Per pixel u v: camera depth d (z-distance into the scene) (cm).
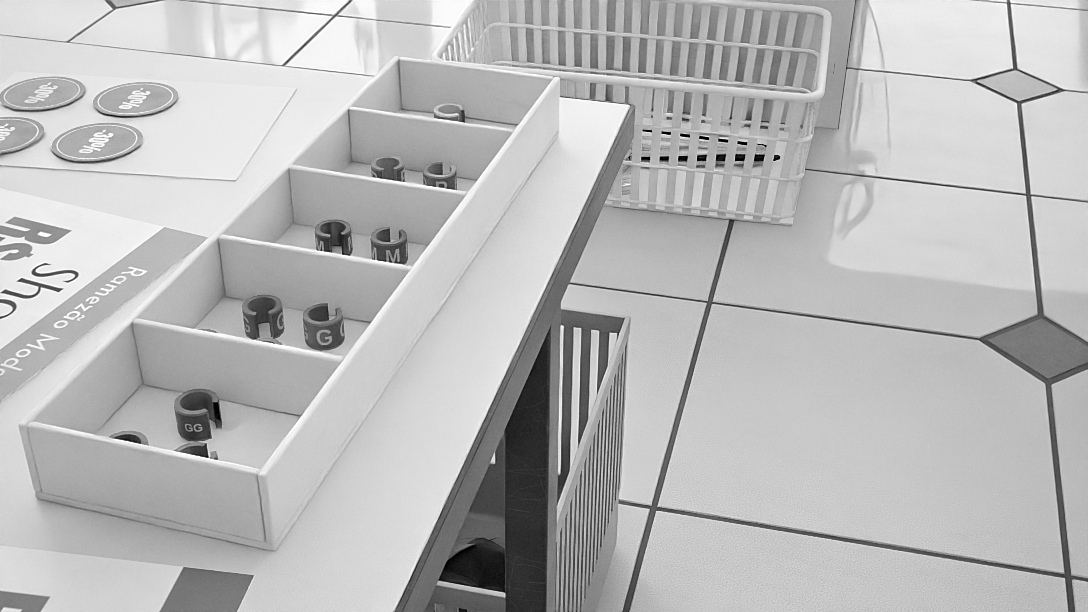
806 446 148.9
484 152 59.4
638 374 159.7
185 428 44.5
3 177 60.7
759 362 162.1
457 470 44.2
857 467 146.0
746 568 133.0
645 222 190.0
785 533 137.2
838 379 159.4
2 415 46.3
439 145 59.9
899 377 159.9
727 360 162.4
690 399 155.8
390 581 39.9
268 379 45.5
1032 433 151.3
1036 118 220.2
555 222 57.9
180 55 72.4
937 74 234.6
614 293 174.5
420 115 65.9
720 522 138.5
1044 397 157.0
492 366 49.0
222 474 39.8
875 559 134.2
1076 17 258.0
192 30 247.1
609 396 116.4
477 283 53.7
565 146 63.9
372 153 61.1
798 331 167.7
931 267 180.8
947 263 181.8
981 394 157.3
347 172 60.8
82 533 41.5
